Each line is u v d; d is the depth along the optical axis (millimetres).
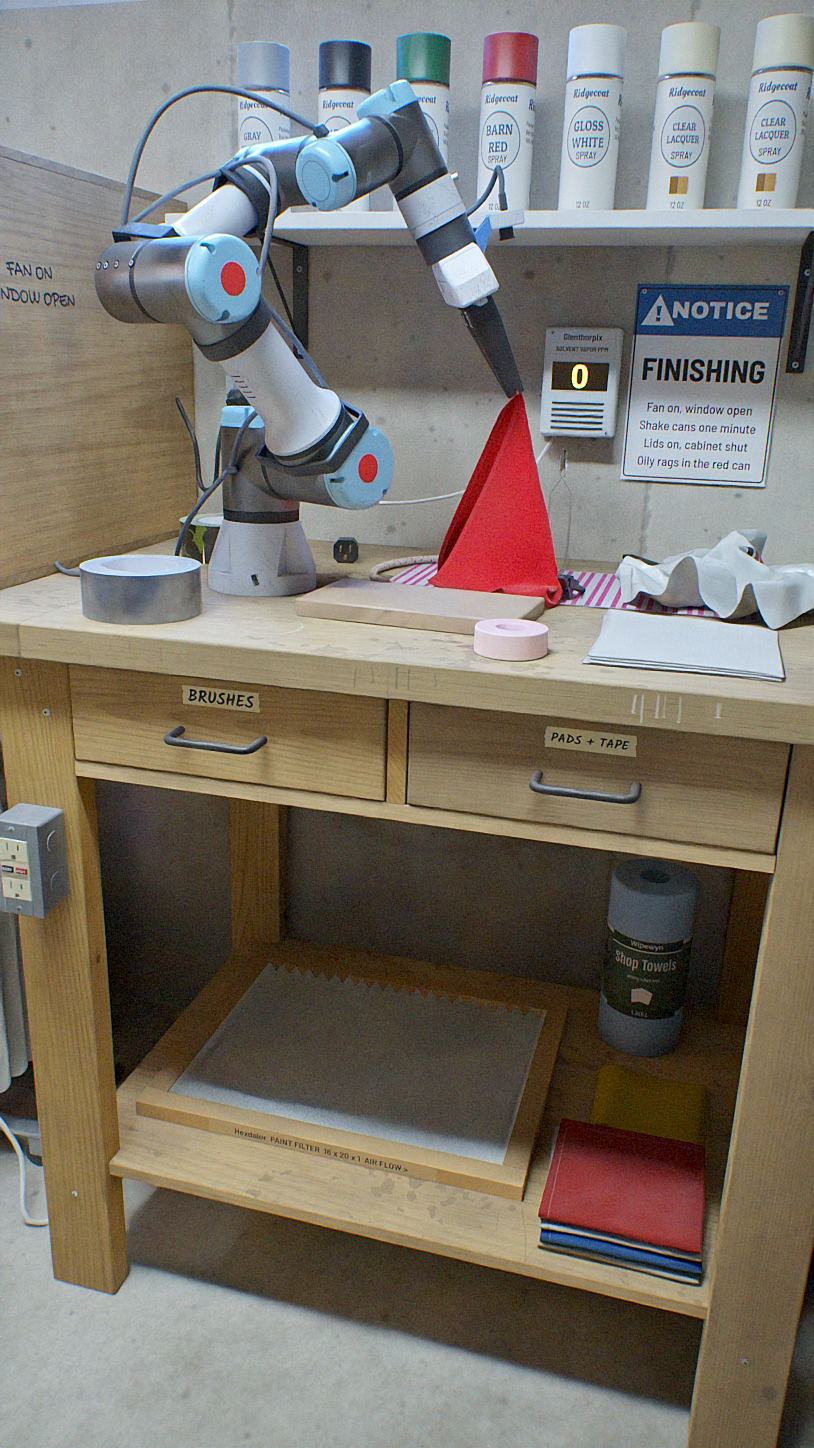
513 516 1259
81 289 1317
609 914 1547
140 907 1948
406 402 1547
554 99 1380
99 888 1226
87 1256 1368
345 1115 1406
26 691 1136
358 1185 1298
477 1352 1314
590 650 1016
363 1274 1421
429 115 1306
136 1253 1444
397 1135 1362
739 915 1585
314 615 1142
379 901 1807
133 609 1086
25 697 1139
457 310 1490
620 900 1509
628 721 944
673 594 1195
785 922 983
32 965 1248
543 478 1526
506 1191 1280
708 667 972
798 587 1156
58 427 1303
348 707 1037
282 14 1439
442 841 1741
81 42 1522
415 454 1566
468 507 1299
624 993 1534
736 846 972
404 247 1484
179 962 1961
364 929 1831
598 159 1269
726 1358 1144
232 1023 1592
